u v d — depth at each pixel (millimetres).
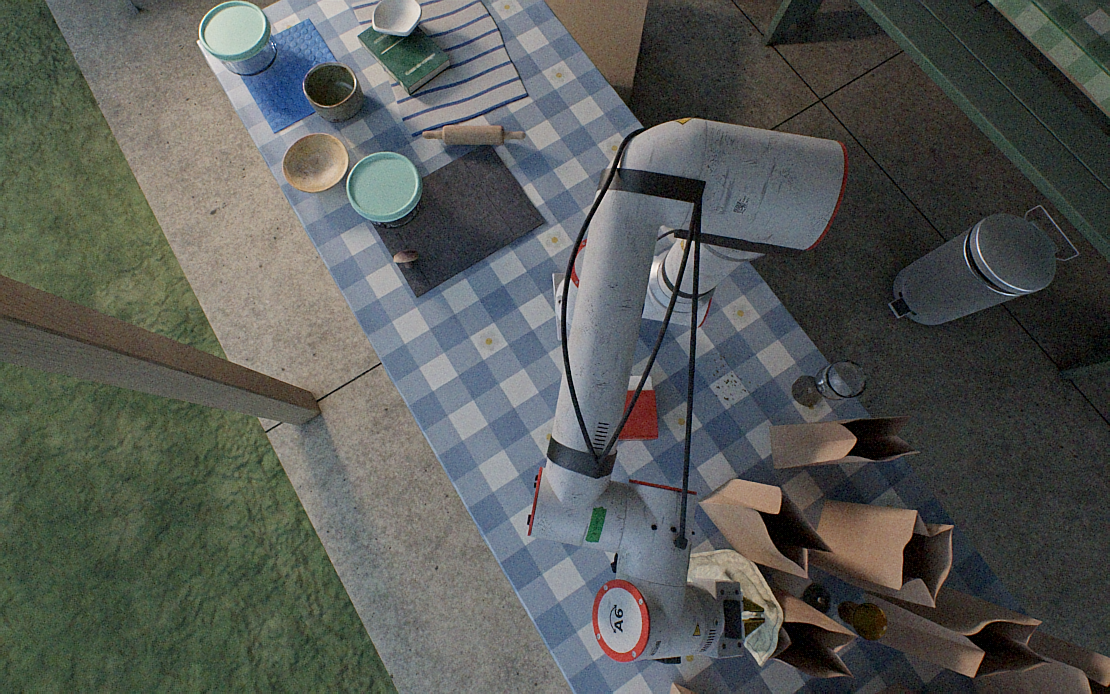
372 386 1892
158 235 2031
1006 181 2092
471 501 1079
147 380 1087
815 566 1050
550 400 1129
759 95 2185
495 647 1691
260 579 1766
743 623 710
